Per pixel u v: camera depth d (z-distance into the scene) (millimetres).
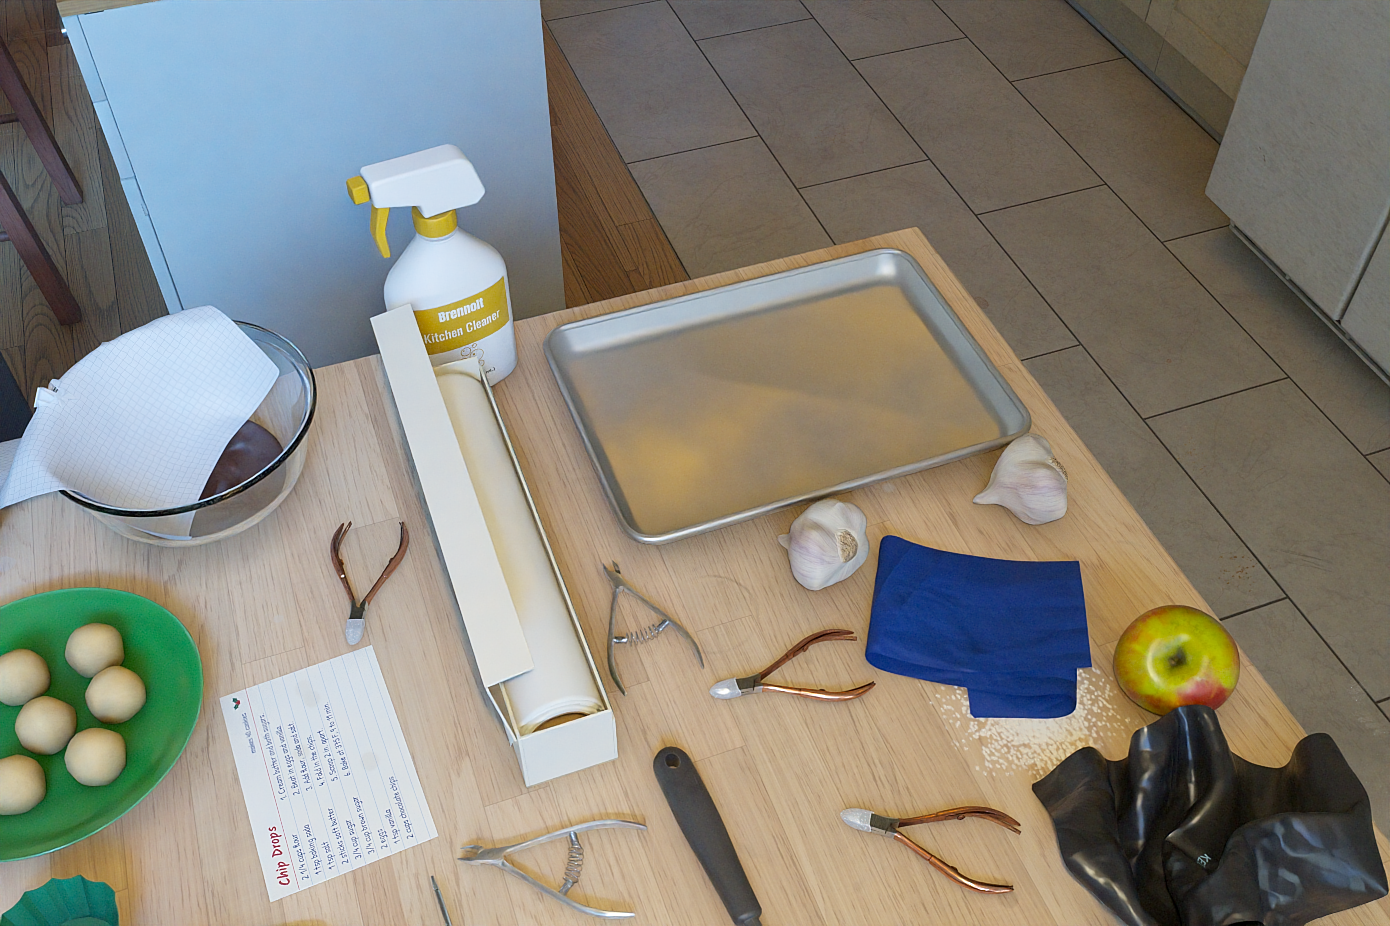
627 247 2633
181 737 848
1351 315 2294
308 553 970
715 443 1043
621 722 878
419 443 878
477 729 874
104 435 966
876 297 1158
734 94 2993
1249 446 2288
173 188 1962
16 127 2892
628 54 3101
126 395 987
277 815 832
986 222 2693
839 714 883
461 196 962
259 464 994
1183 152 2856
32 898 769
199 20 1804
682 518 992
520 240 2257
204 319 1001
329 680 897
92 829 805
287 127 1959
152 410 998
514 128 2099
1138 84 3029
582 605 940
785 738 871
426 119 2032
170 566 961
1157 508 2194
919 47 3131
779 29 3178
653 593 948
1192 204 2736
